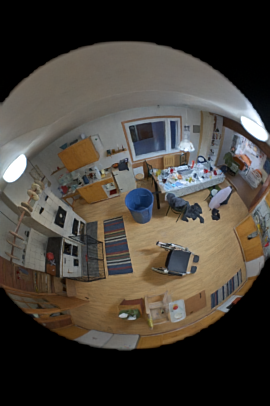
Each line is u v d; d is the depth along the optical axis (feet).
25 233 3.491
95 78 0.307
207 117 4.458
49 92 0.199
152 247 6.169
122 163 8.003
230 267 2.306
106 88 0.616
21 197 3.215
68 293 3.459
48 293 2.265
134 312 2.014
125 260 5.951
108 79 0.387
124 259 6.020
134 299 3.666
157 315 1.670
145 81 0.527
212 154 7.865
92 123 5.793
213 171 6.168
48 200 4.900
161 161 9.516
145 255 5.897
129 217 8.413
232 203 5.579
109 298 3.912
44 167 7.122
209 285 2.445
